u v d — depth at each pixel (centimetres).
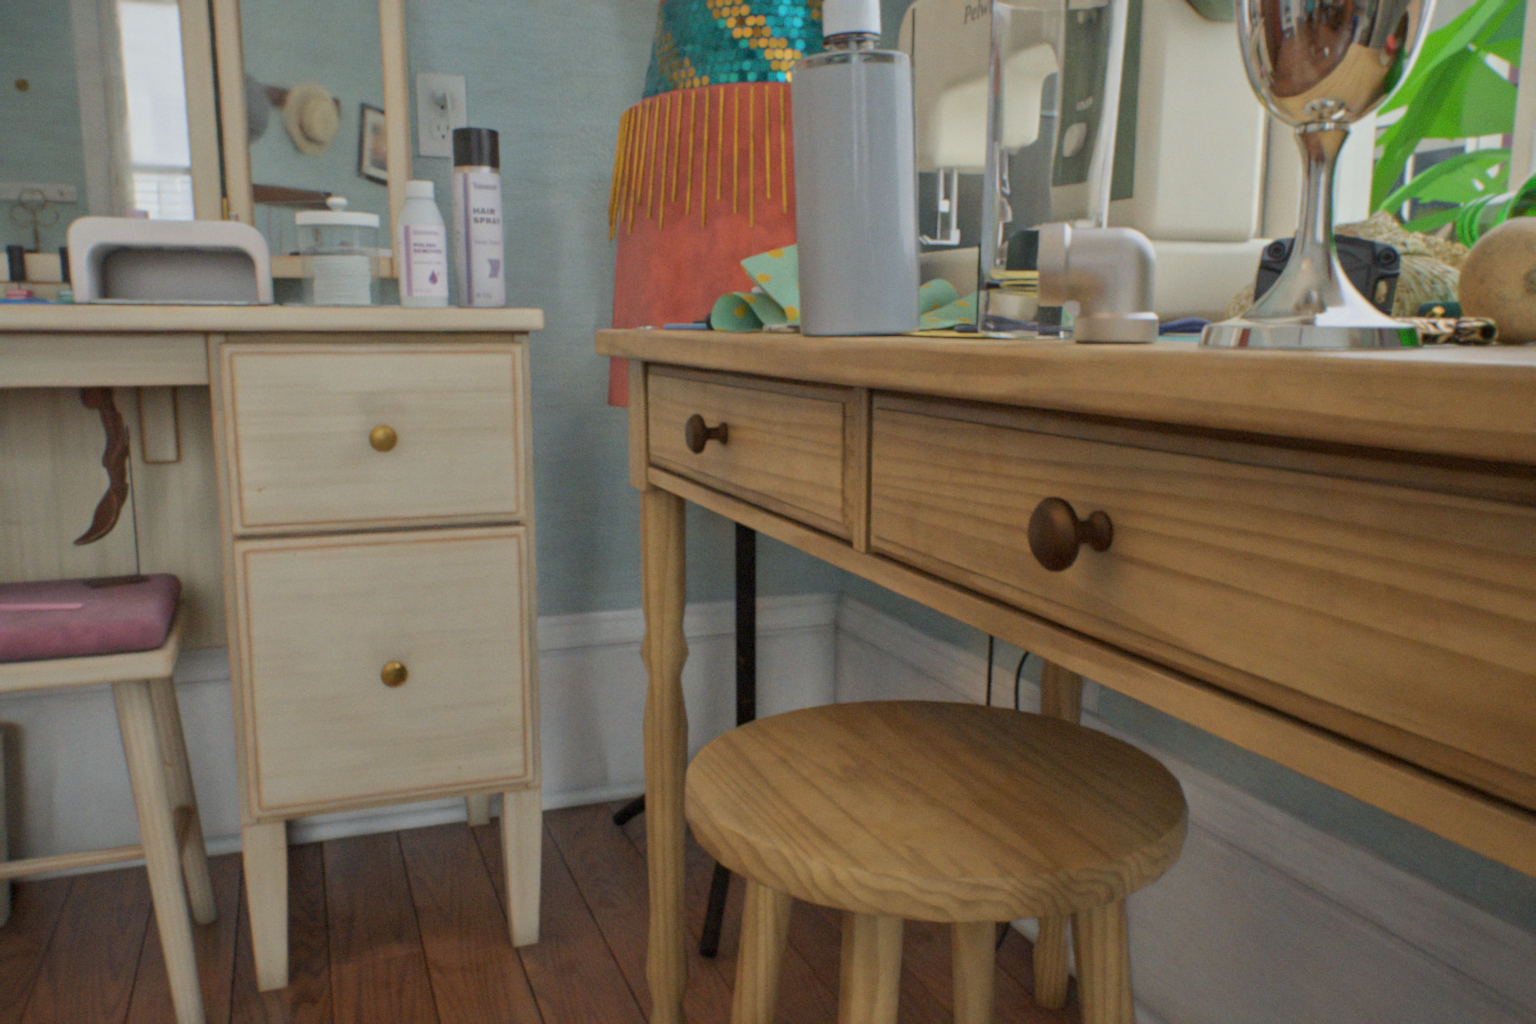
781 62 140.8
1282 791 119.3
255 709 136.1
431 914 161.9
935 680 179.0
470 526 143.2
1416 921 103.6
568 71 184.6
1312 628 39.6
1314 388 35.4
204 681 177.7
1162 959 134.1
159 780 132.2
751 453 86.8
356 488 136.4
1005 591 57.1
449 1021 137.4
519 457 142.3
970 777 81.3
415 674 141.6
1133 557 47.8
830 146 67.6
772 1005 89.6
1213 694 44.6
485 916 161.3
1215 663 44.2
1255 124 86.3
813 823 73.8
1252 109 86.1
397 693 141.2
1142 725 138.5
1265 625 41.5
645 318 149.2
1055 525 47.8
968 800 77.4
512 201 184.5
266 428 132.3
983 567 58.3
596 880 171.8
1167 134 84.0
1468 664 34.5
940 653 179.0
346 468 135.7
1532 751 32.8
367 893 167.8
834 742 87.9
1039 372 48.2
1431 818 36.1
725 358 82.5
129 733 130.6
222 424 132.6
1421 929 103.1
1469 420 30.9
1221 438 43.4
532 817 151.2
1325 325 40.3
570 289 189.4
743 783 80.2
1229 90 85.2
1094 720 145.5
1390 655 36.9
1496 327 45.4
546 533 193.7
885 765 83.4
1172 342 54.8
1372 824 109.5
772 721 92.5
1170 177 84.6
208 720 178.5
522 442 142.2
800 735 89.4
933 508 62.5
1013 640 56.6
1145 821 74.3
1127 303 50.1
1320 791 114.8
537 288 187.7
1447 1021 100.9
